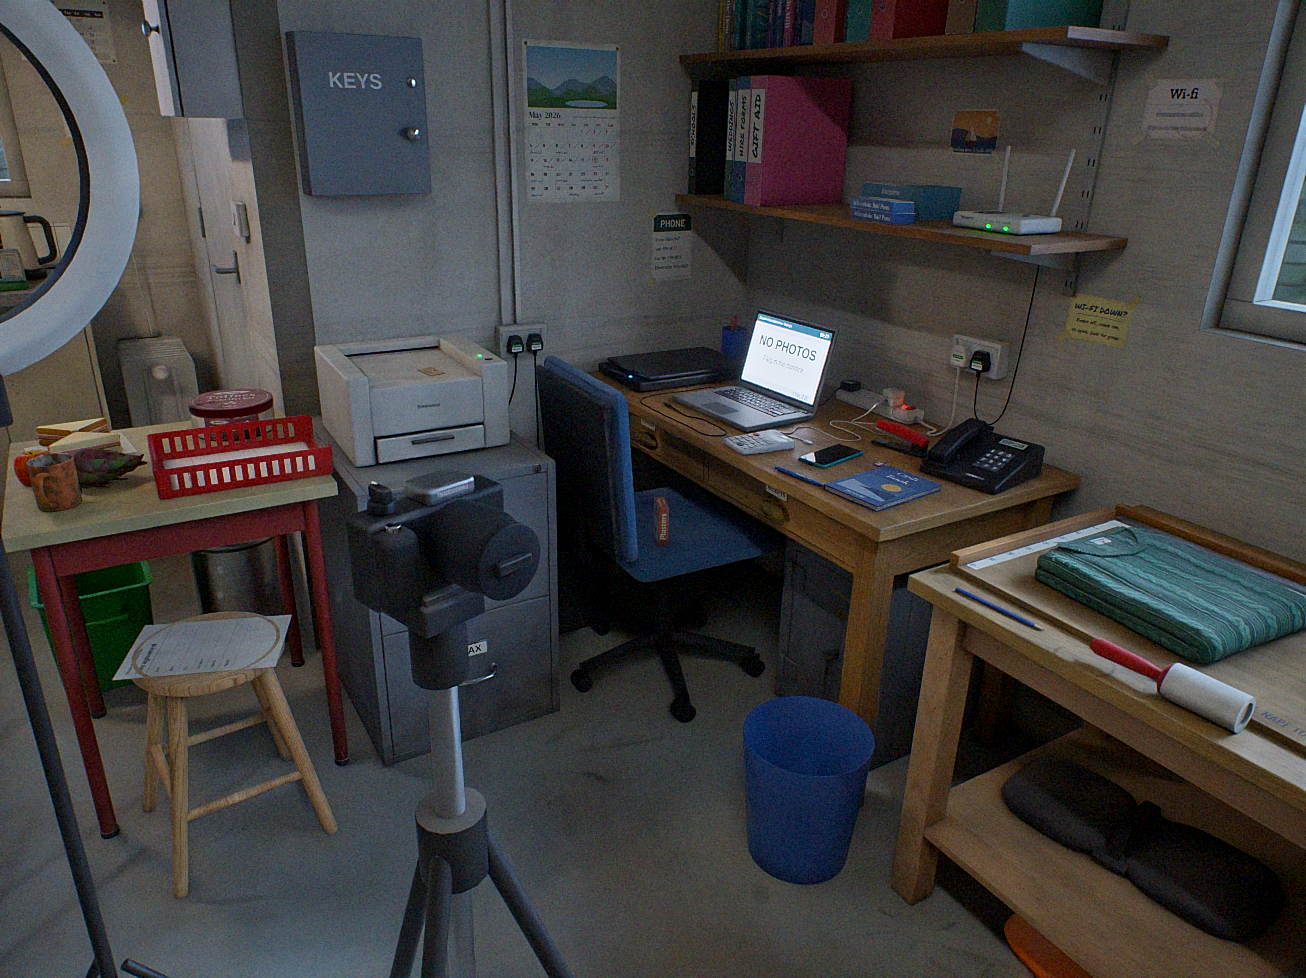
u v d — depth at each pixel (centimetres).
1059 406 216.6
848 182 261.9
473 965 90.7
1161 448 197.3
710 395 259.4
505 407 226.1
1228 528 188.2
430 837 81.7
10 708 244.0
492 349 270.7
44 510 179.8
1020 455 205.5
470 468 215.5
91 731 192.5
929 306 244.7
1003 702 232.6
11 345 99.8
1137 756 203.2
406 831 205.3
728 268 304.2
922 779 178.7
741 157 251.6
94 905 124.6
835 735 203.7
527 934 91.4
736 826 208.9
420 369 224.5
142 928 179.6
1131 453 203.3
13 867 193.3
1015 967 175.5
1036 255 198.1
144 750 229.2
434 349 244.2
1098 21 189.0
